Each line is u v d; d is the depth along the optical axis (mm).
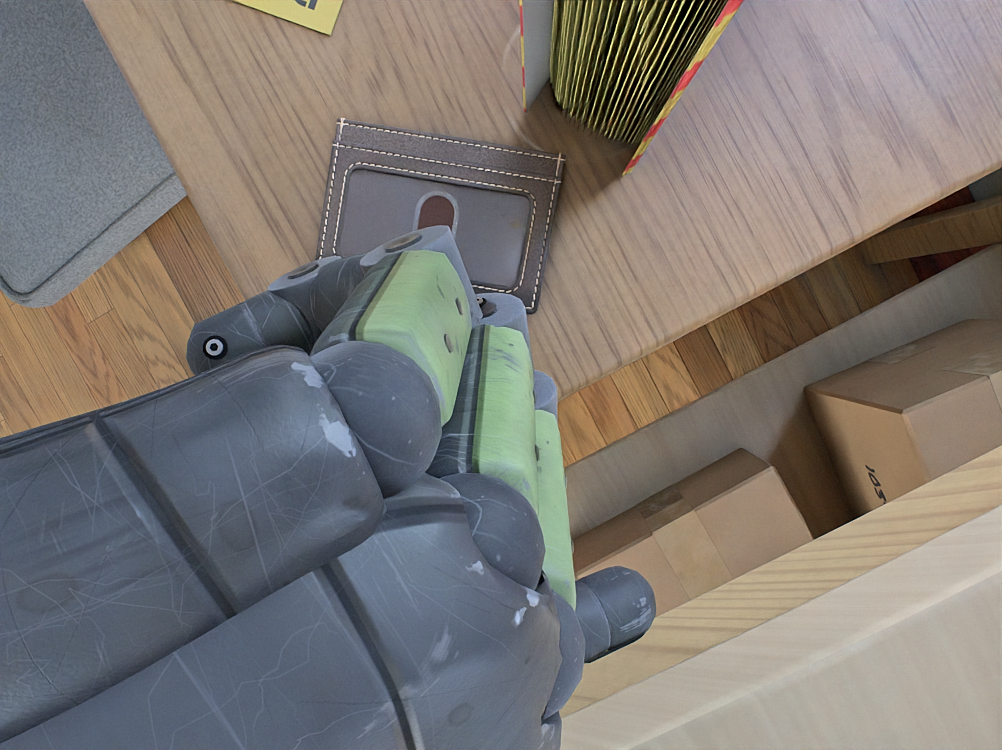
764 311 999
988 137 267
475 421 76
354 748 52
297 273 97
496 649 58
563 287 283
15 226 583
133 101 565
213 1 281
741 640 194
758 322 1001
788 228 275
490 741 64
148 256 1048
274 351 53
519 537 64
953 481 251
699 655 198
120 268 1053
